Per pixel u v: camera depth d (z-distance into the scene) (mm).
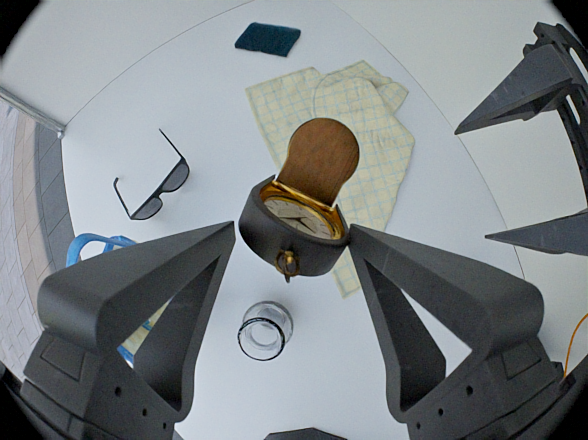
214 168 428
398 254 64
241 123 438
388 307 73
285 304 395
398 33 388
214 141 435
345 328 386
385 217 398
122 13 316
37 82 278
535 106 83
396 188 399
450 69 336
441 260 55
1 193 1377
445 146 422
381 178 412
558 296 274
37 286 1227
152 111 451
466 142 410
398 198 412
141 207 367
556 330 281
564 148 189
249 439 357
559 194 230
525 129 253
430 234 402
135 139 444
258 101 442
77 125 462
